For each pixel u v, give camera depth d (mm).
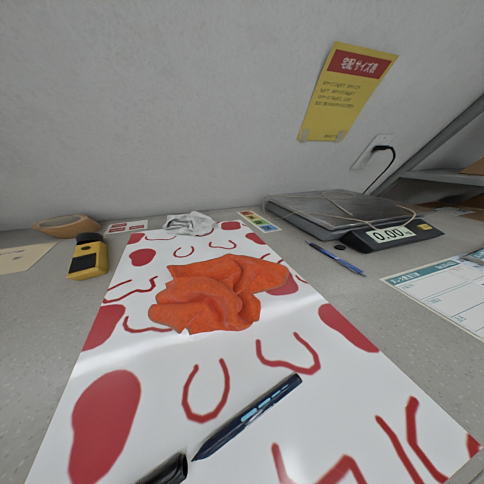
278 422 102
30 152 237
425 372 125
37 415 105
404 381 120
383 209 318
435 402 110
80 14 151
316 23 194
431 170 545
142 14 159
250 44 196
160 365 129
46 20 149
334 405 108
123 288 201
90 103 207
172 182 350
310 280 214
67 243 301
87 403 110
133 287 203
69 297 190
